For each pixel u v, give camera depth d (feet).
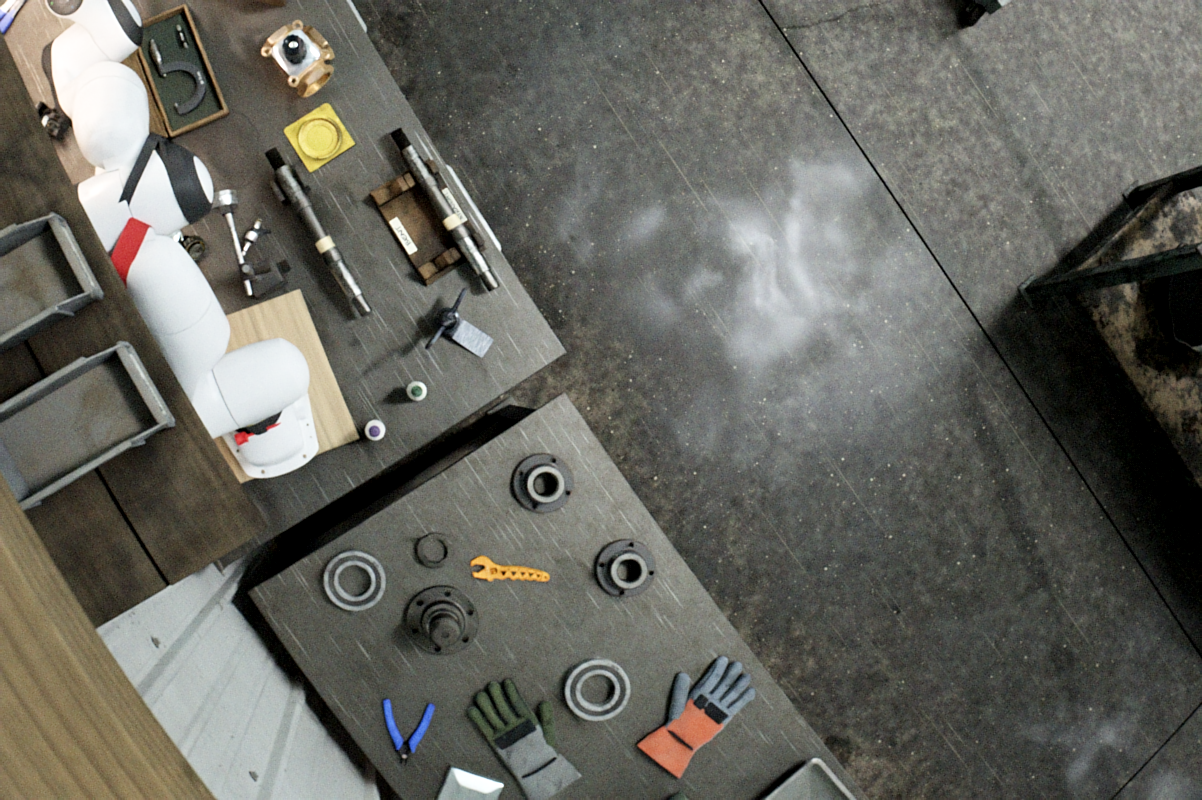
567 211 9.579
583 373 9.126
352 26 6.640
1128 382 9.765
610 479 6.266
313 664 5.387
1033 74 11.440
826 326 9.875
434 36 9.771
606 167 9.816
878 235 10.326
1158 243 10.273
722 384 9.426
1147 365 9.785
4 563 0.759
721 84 10.403
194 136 6.127
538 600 5.889
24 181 3.524
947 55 11.213
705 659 6.015
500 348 6.239
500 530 5.980
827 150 10.478
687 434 9.185
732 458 9.216
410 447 5.891
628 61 10.219
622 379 9.201
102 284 3.496
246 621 5.560
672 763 5.664
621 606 6.006
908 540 9.364
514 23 10.029
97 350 3.413
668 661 5.954
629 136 9.976
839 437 9.541
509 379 6.191
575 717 5.683
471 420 8.722
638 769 5.656
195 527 3.308
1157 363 9.823
